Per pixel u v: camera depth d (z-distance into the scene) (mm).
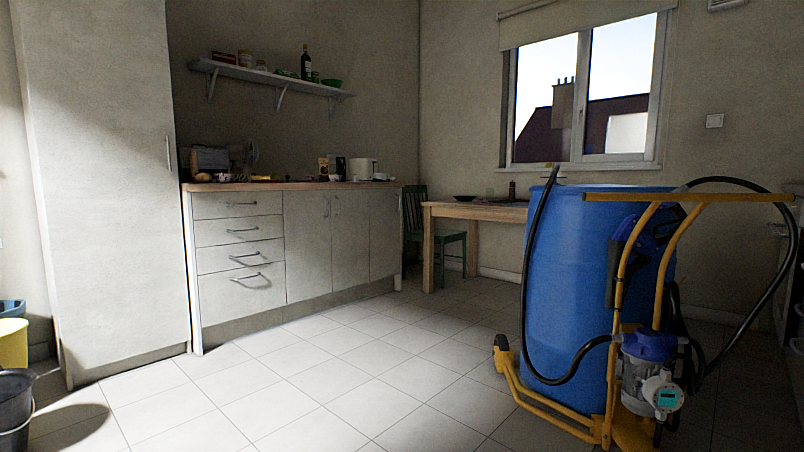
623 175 2685
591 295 1231
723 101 2281
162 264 1827
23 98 1694
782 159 2134
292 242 2285
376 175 2856
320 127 3021
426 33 3738
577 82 2946
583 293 1242
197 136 2353
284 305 2285
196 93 2325
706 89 2329
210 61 2166
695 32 2337
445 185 3767
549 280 1324
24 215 1816
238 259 2045
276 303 2243
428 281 3017
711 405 1531
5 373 1287
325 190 2429
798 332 1425
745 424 1412
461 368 1827
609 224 1191
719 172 2326
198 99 2337
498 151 3333
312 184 2305
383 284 3016
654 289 1209
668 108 2468
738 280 2316
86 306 1625
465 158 3574
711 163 2348
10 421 1151
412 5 3675
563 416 1458
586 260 1227
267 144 2701
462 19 3446
